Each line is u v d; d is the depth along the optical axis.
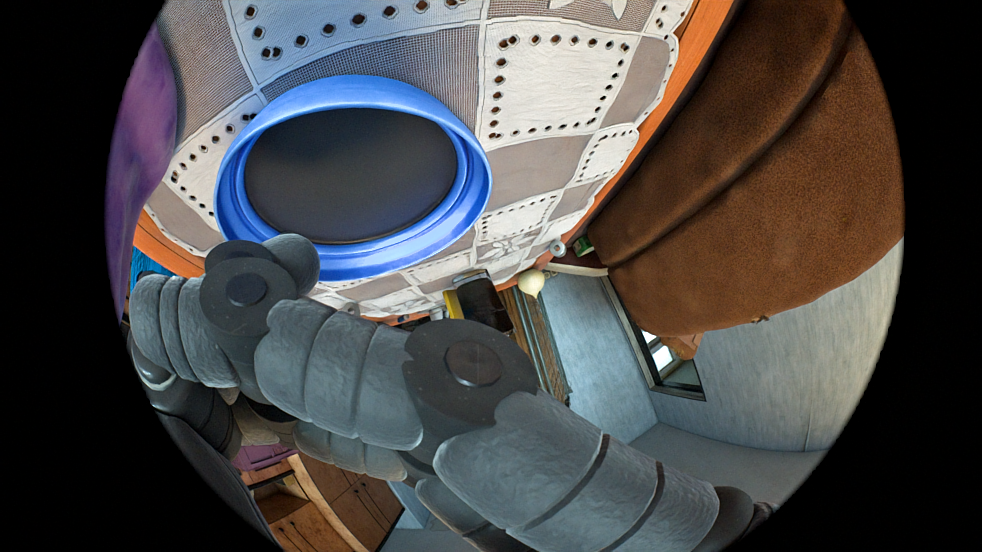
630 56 0.136
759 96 0.243
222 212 0.074
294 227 0.146
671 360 3.005
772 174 0.263
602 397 2.050
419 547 0.601
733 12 0.212
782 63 0.164
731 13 0.216
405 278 0.341
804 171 0.196
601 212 0.926
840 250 0.130
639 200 0.669
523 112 0.155
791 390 0.425
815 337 0.374
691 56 0.151
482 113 0.145
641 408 1.956
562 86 0.147
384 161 0.137
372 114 0.108
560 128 0.185
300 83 0.078
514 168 0.217
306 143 0.100
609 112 0.188
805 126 0.168
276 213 0.125
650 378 2.053
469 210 0.195
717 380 1.086
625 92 0.175
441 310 0.629
